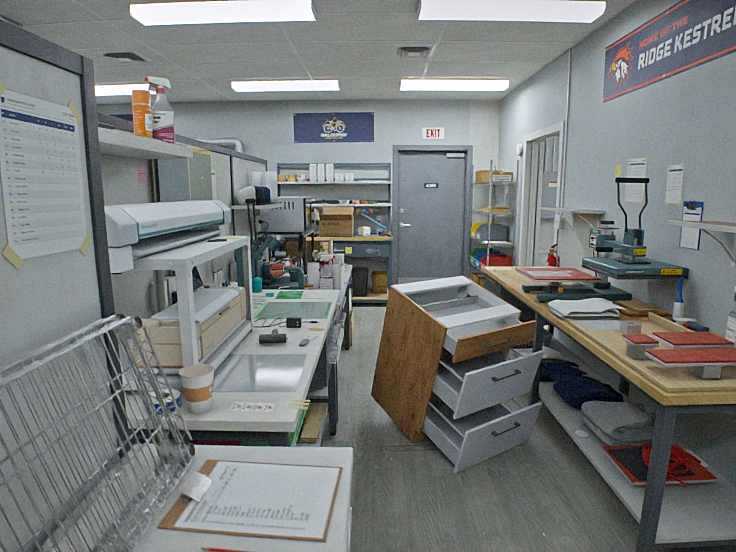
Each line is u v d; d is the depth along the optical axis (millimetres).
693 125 2343
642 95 2810
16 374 654
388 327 2804
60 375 853
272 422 1150
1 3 2748
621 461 2004
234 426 1154
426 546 1894
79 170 909
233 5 2877
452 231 6535
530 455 2562
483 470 2428
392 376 2819
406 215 6503
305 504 892
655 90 2671
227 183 2990
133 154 1648
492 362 2840
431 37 3628
